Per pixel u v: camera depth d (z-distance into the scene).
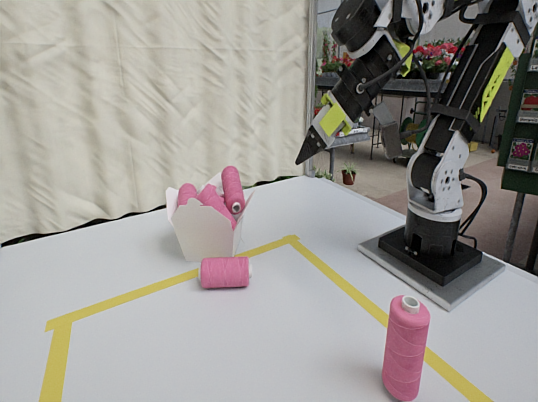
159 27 0.736
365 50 0.405
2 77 0.621
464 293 0.483
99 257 0.615
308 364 0.386
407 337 0.312
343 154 5.308
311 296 0.502
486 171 4.346
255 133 0.970
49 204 0.697
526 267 2.151
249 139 0.947
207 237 0.564
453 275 0.509
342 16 0.406
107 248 0.646
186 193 0.579
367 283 0.530
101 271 0.571
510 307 0.474
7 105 0.636
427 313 0.316
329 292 0.510
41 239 0.685
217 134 0.883
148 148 0.795
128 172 0.784
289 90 0.997
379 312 0.466
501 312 0.464
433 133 0.540
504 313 0.462
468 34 0.532
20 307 0.487
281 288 0.522
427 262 0.531
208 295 0.507
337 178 4.149
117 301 0.495
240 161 0.965
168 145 0.809
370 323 0.446
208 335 0.430
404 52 0.421
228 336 0.428
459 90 0.524
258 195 0.910
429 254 0.543
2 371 0.384
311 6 0.933
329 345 0.412
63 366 0.388
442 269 0.512
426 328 0.309
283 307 0.480
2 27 0.597
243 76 0.893
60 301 0.498
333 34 0.405
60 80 0.668
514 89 1.386
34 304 0.493
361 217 0.766
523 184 1.431
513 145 1.414
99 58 0.694
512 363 0.385
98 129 0.716
